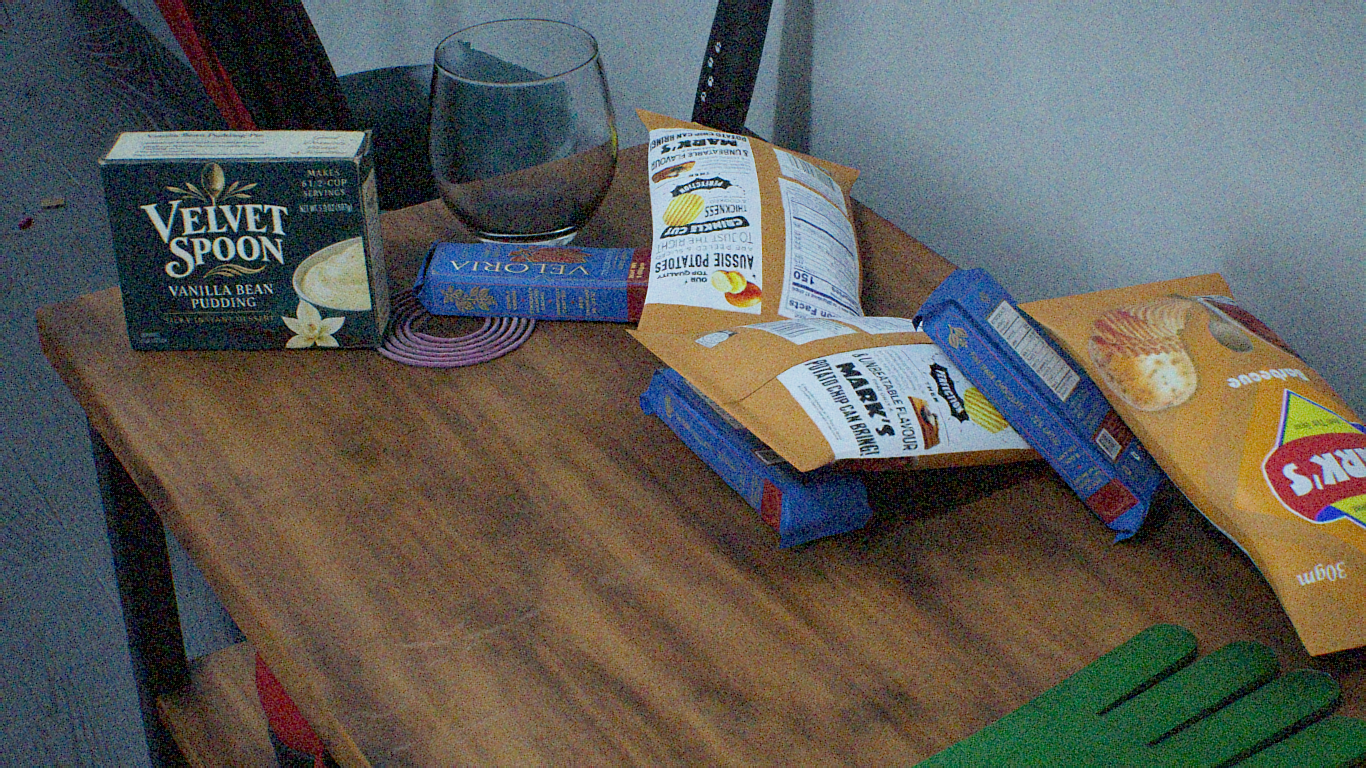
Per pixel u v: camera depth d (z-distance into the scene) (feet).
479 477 2.961
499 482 2.949
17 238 6.917
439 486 2.945
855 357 2.765
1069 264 3.327
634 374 3.174
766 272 3.121
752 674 2.598
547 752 2.490
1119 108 3.126
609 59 4.439
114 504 3.476
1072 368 2.830
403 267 3.461
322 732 2.611
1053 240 3.344
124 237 3.170
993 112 3.384
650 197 3.310
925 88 3.521
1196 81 2.973
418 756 2.490
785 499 2.760
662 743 2.498
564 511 2.889
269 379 3.186
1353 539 2.590
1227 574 2.740
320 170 3.107
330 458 3.008
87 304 3.385
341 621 2.702
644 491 2.923
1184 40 2.971
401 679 2.605
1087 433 2.763
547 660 2.629
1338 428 2.699
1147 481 2.782
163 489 2.970
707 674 2.600
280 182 3.117
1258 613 2.673
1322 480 2.625
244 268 3.180
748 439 2.863
